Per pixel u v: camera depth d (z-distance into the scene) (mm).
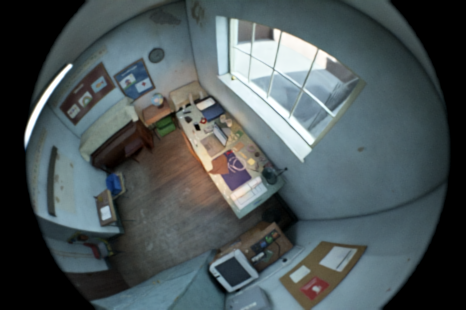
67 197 694
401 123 284
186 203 2219
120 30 849
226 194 1595
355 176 718
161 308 250
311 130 1558
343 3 180
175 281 752
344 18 254
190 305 400
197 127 1927
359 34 256
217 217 2135
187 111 2133
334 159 860
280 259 1140
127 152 2102
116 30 792
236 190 1621
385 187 475
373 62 291
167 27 1377
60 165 710
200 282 749
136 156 2598
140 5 354
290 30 574
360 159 636
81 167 1336
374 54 258
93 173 1693
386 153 432
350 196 818
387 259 165
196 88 2580
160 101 2160
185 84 2642
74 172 1078
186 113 2165
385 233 331
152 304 291
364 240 472
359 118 539
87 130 1501
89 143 1475
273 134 1463
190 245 1869
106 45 860
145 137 2335
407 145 274
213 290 773
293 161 1380
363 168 632
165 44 1637
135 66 1575
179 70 2272
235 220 2120
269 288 705
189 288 570
